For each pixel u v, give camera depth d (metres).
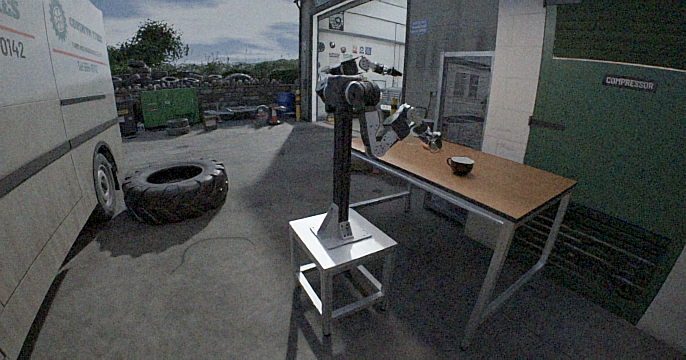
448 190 1.120
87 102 1.757
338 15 8.174
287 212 2.539
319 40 8.144
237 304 1.414
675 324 0.887
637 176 1.073
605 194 1.238
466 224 2.185
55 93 1.214
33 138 0.961
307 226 1.402
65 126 1.344
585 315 1.253
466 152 1.772
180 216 2.223
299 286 1.576
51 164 1.130
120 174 3.368
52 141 1.161
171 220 2.222
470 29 3.323
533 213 0.992
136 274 1.529
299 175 3.551
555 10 1.268
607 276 1.250
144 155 4.368
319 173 3.654
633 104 1.036
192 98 7.175
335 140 1.192
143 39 19.724
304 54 7.837
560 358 1.022
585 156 1.315
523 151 1.667
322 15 7.065
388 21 9.278
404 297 1.529
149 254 1.751
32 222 0.877
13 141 0.793
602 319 1.198
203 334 1.186
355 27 8.657
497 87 1.742
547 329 1.207
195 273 1.624
